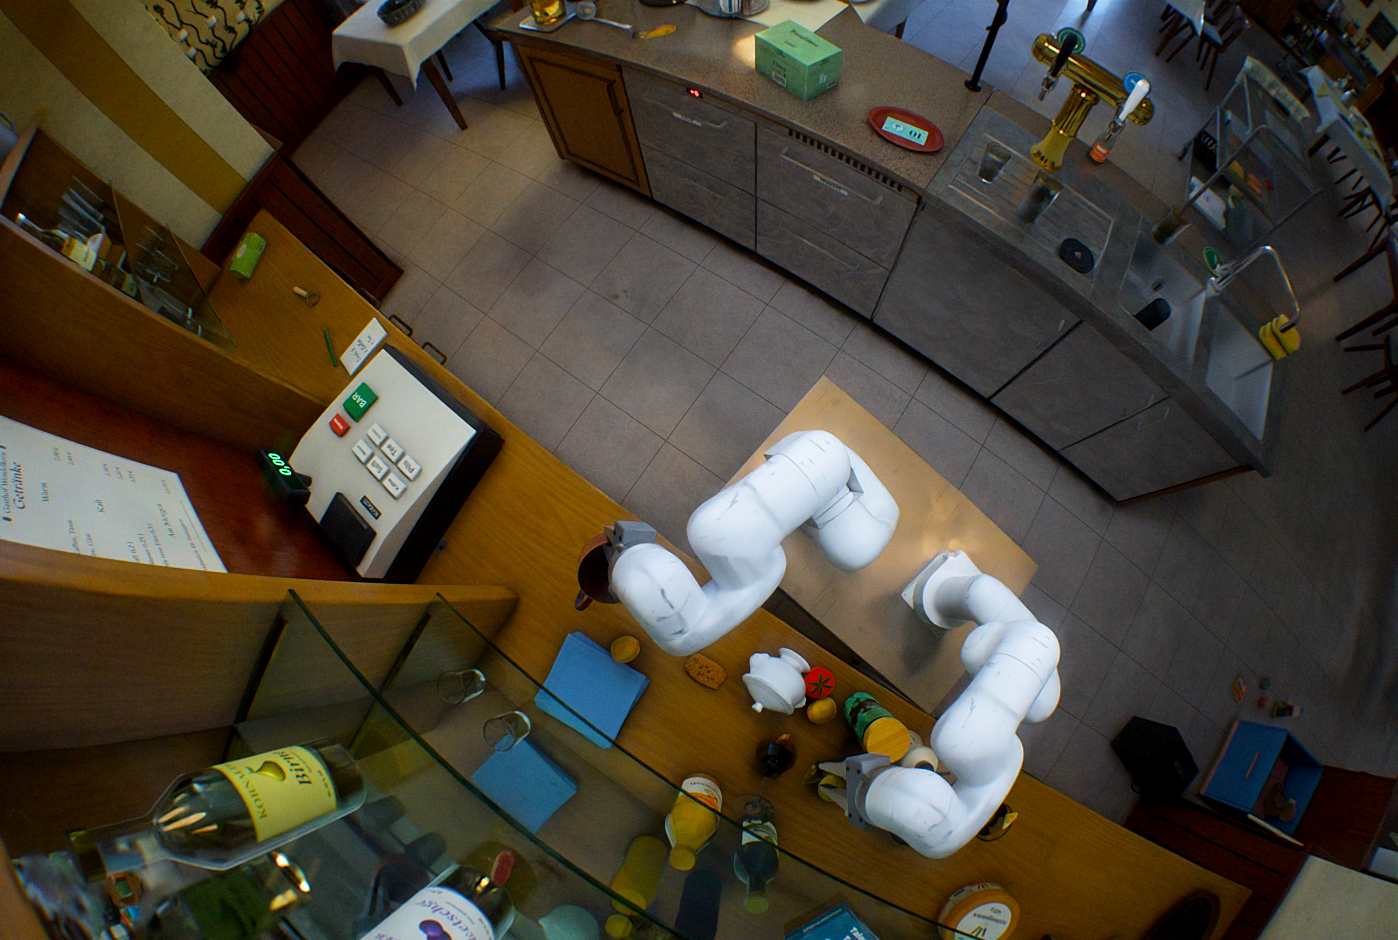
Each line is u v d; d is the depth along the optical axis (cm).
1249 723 147.1
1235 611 171.6
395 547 91.6
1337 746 142.7
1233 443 103.5
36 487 26.0
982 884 81.5
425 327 215.9
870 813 50.8
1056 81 85.3
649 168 188.4
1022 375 158.6
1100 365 127.5
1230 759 145.7
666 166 180.8
